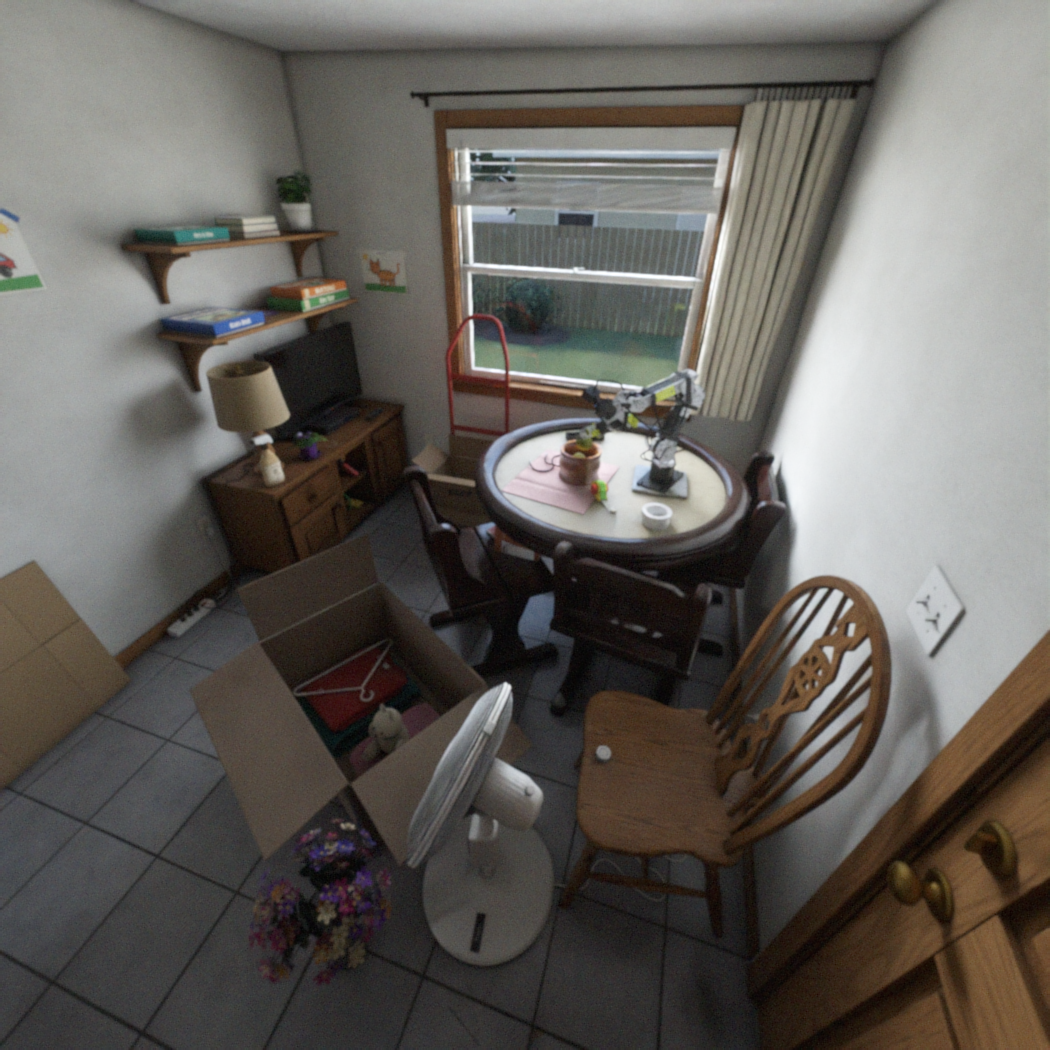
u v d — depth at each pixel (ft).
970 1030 2.010
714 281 7.192
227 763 4.614
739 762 4.018
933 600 2.759
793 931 3.608
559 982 4.278
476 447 9.296
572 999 4.189
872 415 4.101
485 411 9.810
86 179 5.495
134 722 6.247
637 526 5.856
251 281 7.796
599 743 4.577
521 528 5.670
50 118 5.105
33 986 4.189
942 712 2.533
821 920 3.238
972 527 2.577
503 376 9.453
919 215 3.941
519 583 6.262
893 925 2.609
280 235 7.400
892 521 3.427
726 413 8.013
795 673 3.607
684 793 4.222
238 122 7.093
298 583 5.703
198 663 7.032
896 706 2.951
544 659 7.218
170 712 6.376
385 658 6.698
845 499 4.328
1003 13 3.257
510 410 9.630
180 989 4.192
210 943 4.449
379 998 4.170
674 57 6.259
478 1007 4.137
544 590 6.237
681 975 4.332
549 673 7.011
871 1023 2.717
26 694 5.673
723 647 7.478
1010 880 1.958
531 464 7.027
